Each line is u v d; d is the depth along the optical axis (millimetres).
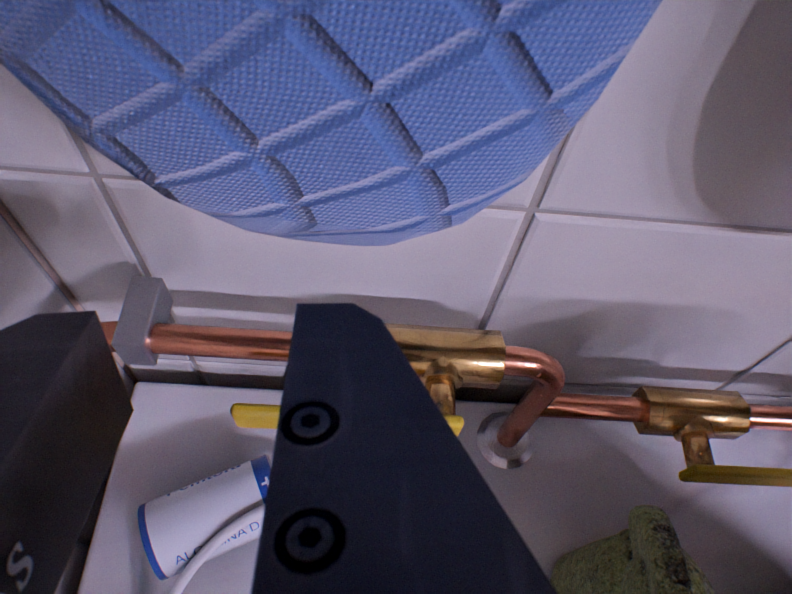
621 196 200
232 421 313
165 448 302
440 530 70
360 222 136
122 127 114
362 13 90
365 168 120
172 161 121
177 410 313
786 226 212
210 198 132
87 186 203
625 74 158
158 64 100
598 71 103
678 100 165
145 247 233
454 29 93
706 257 229
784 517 314
